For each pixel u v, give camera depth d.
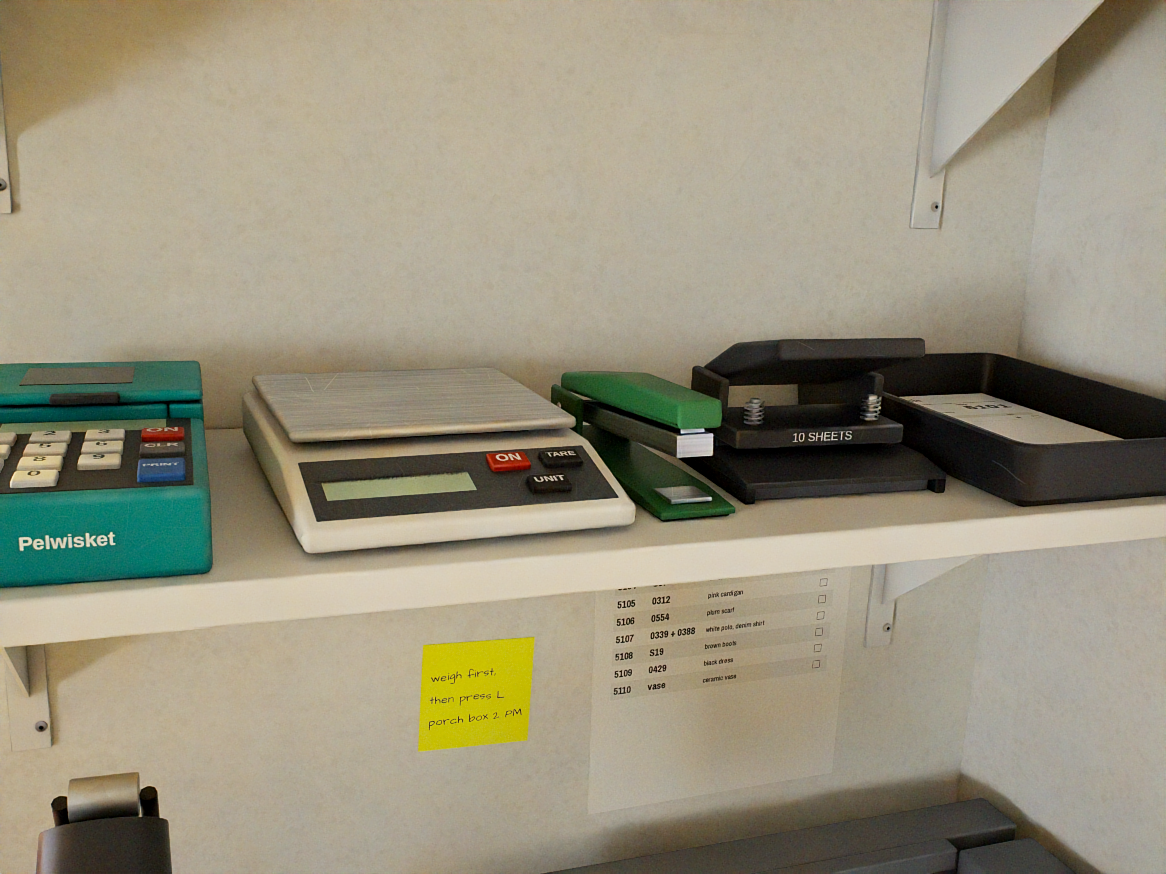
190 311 0.678
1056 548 0.855
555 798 0.844
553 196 0.733
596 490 0.547
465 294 0.730
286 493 0.522
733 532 0.555
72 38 0.624
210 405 0.695
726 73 0.752
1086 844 0.841
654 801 0.872
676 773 0.872
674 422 0.561
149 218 0.658
